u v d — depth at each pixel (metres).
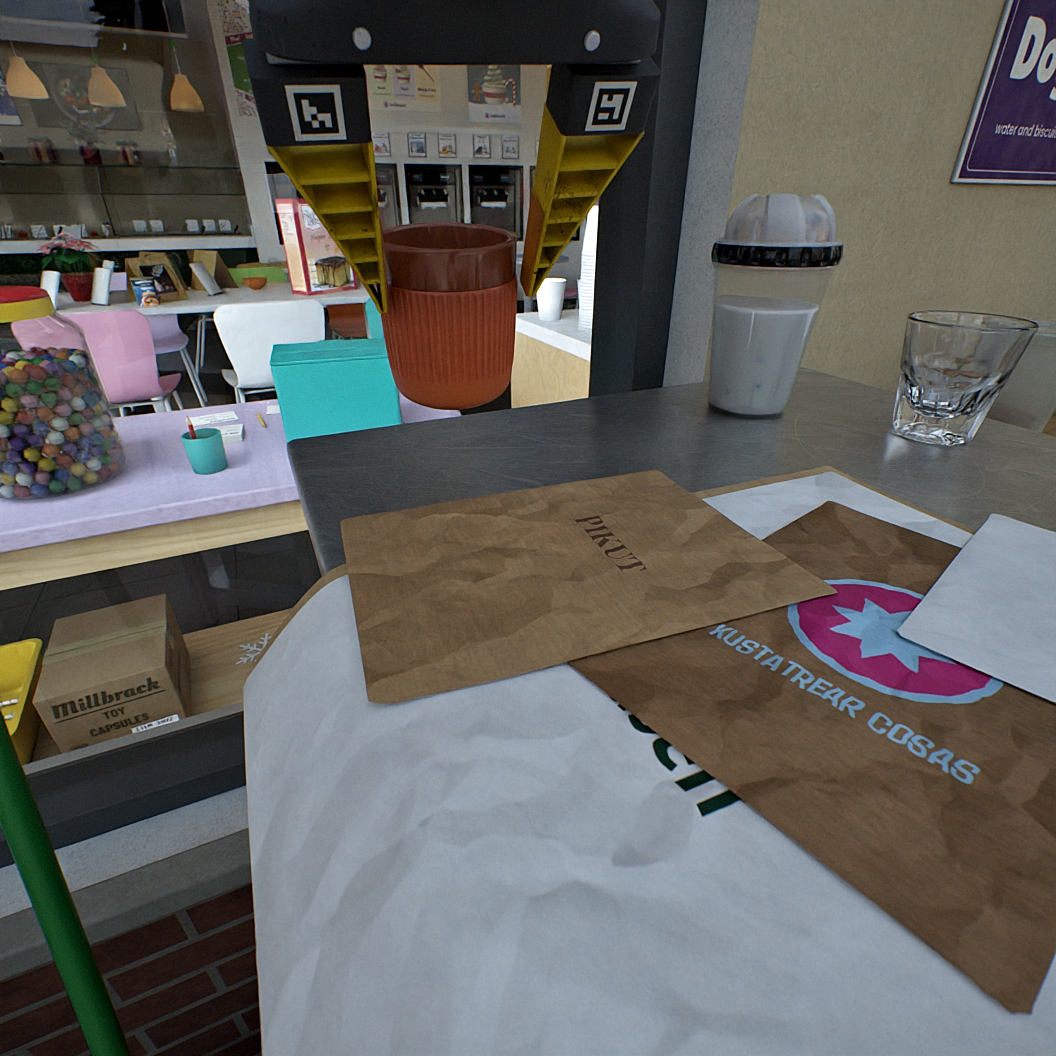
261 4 0.177
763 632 0.245
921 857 0.160
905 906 0.148
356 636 0.245
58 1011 0.682
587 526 0.326
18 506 0.834
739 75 0.569
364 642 0.237
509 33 0.196
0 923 0.619
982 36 0.653
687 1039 0.125
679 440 0.456
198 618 1.836
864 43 0.596
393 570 0.285
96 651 1.098
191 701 1.223
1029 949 0.139
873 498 0.360
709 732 0.198
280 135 0.209
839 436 0.463
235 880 0.681
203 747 0.789
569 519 0.335
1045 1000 0.132
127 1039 0.753
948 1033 0.127
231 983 0.790
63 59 6.071
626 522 0.330
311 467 0.409
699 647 0.237
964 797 0.176
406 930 0.150
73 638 1.131
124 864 0.694
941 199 0.737
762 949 0.141
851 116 0.628
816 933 0.145
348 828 0.181
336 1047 0.147
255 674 0.282
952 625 0.245
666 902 0.151
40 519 0.799
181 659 1.235
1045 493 0.372
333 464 0.414
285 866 0.195
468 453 0.432
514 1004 0.131
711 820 0.171
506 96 5.866
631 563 0.292
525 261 0.309
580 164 0.256
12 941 0.604
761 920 0.147
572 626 0.247
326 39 0.184
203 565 2.107
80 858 0.701
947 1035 0.127
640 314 0.712
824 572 0.284
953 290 0.824
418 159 5.931
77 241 2.590
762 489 0.369
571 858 0.160
